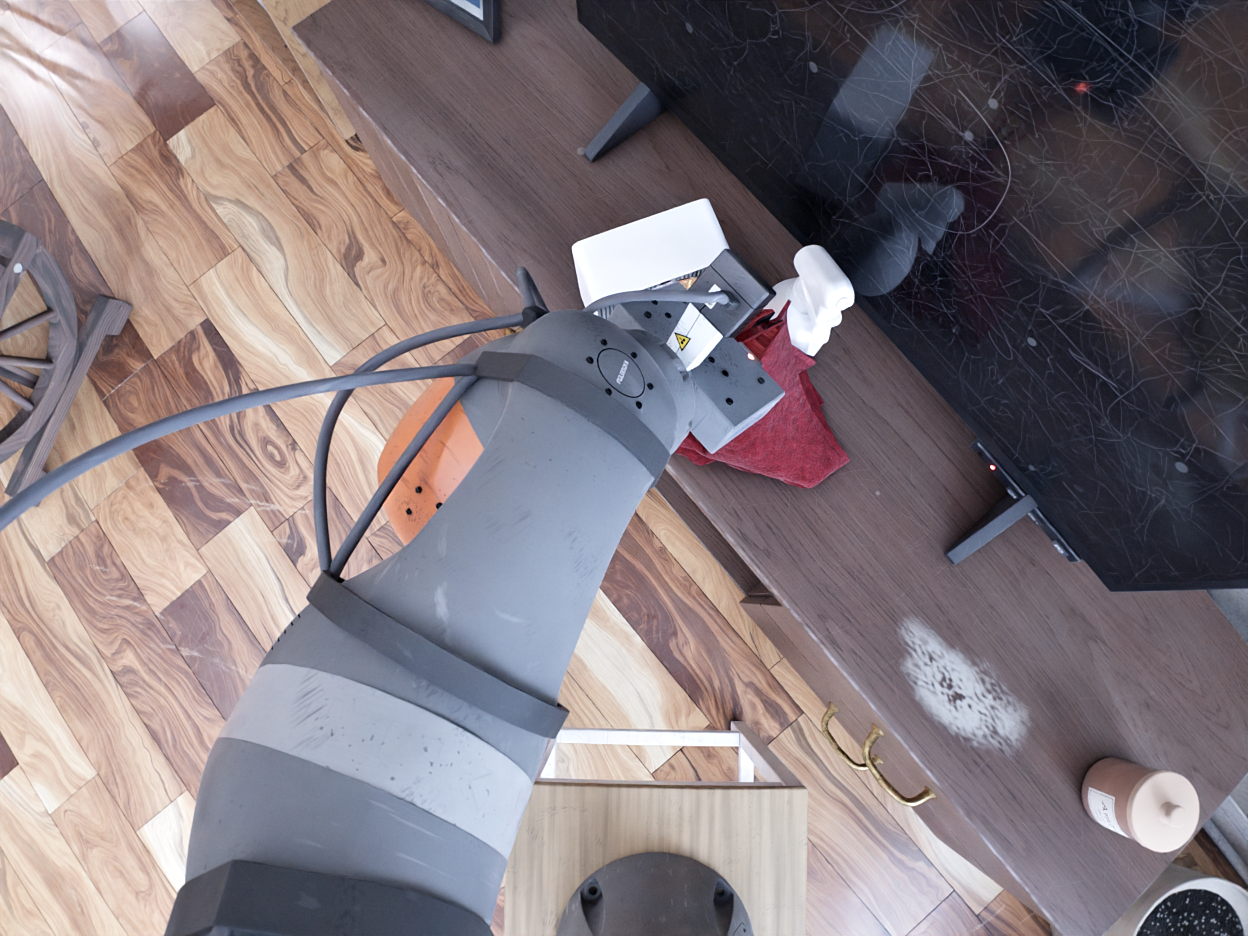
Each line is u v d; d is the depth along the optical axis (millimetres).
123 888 1280
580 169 915
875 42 522
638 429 342
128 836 1299
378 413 1453
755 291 449
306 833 229
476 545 297
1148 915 1057
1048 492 736
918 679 803
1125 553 686
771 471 802
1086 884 759
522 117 929
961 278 631
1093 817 761
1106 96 398
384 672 269
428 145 921
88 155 1567
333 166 1555
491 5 892
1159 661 805
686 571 1398
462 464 362
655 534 1411
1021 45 422
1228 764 782
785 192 775
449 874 248
